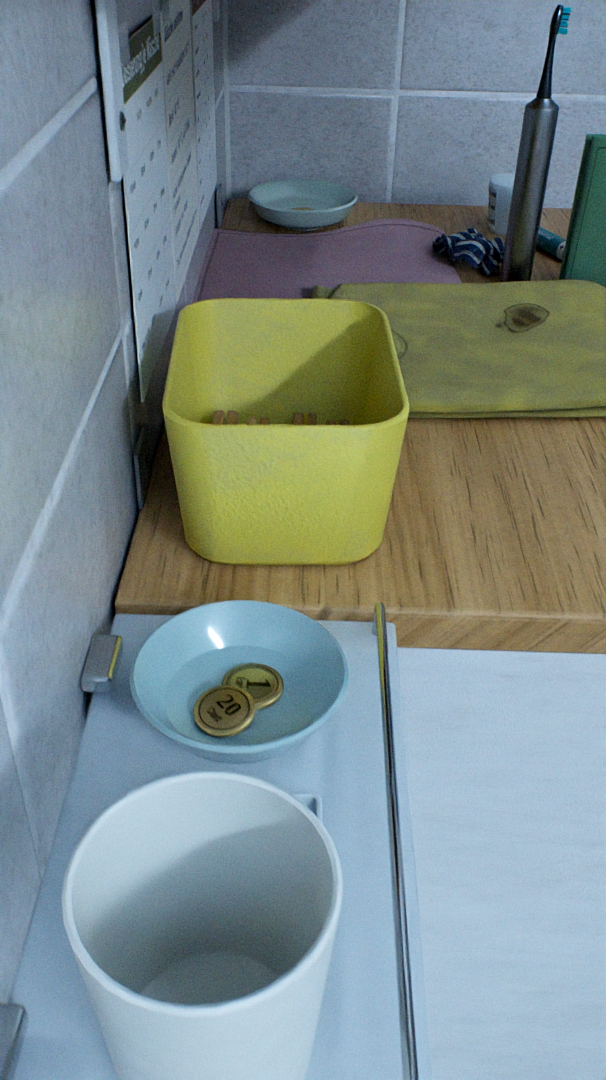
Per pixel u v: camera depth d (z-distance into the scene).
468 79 0.818
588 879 0.515
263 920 0.264
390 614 0.406
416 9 0.788
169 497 0.470
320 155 0.857
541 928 0.543
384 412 0.438
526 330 0.596
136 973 0.261
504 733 0.451
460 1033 0.613
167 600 0.407
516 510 0.467
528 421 0.539
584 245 0.666
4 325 0.259
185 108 0.572
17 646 0.280
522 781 0.471
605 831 0.492
